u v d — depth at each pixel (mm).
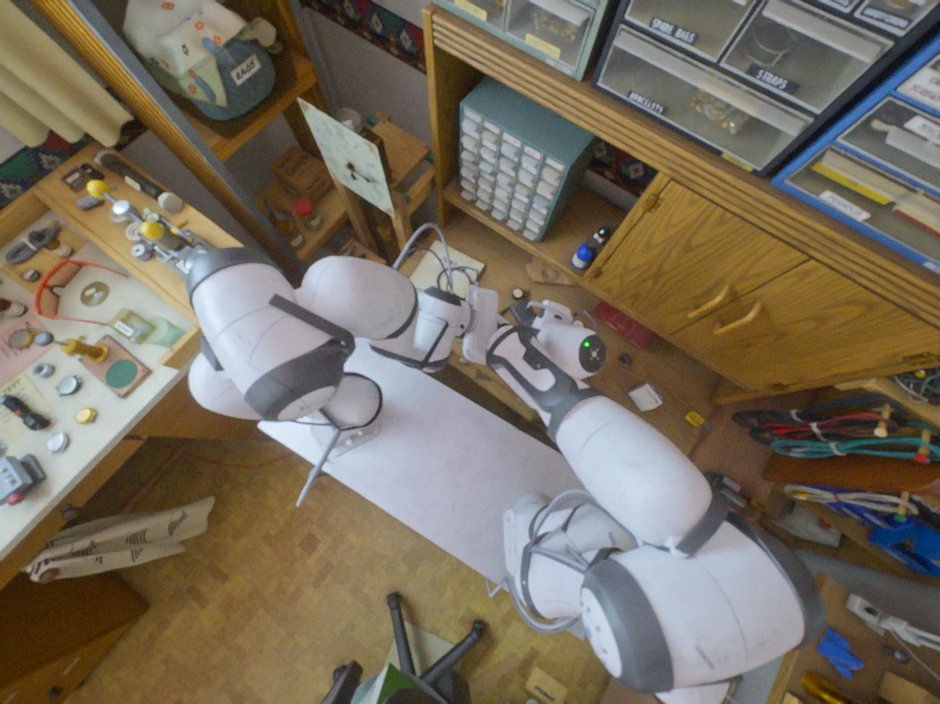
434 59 693
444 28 629
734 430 1064
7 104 783
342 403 657
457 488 980
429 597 1503
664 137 553
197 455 1644
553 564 572
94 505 1578
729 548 325
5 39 659
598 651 316
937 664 866
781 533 1484
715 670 285
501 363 585
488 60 626
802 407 1087
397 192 1000
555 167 753
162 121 778
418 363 662
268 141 1358
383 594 1503
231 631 1457
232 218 1425
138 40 735
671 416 1052
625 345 1111
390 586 1511
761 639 288
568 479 991
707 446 1050
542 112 767
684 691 343
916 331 547
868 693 848
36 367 807
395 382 1059
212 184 1021
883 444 738
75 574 906
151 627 1456
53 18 657
